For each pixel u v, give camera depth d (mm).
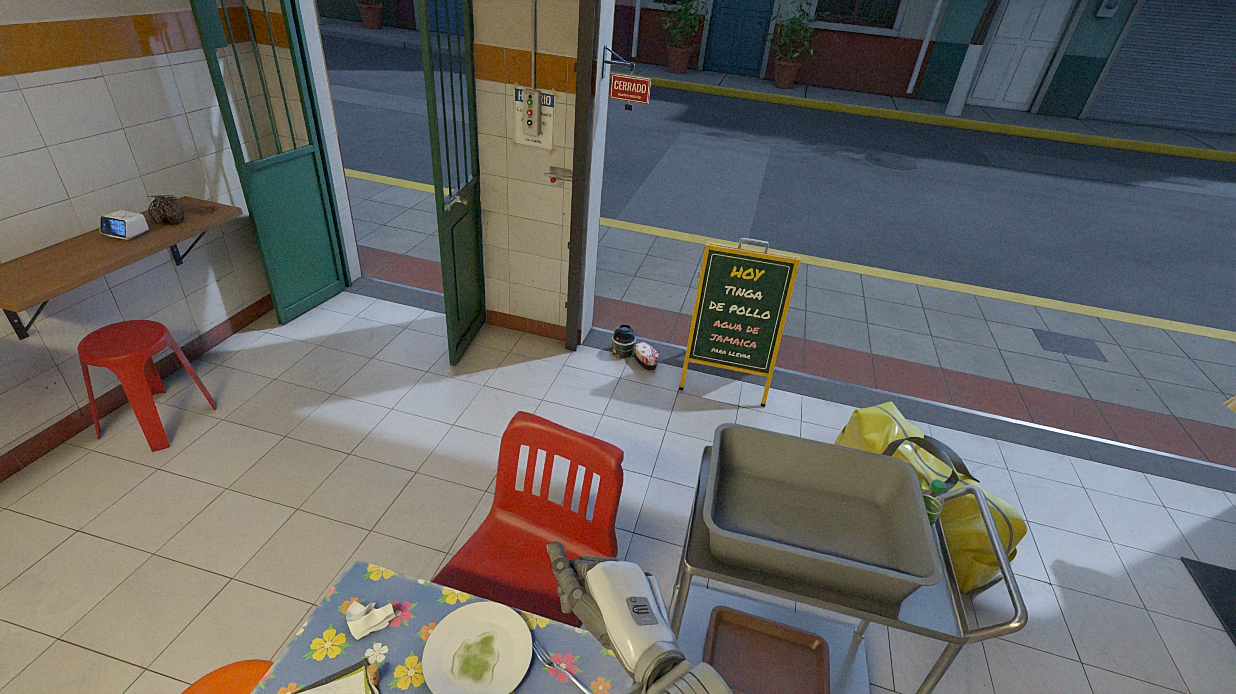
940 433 3190
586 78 2726
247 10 3068
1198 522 2826
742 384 3401
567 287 3413
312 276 3610
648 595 817
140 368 2519
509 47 2827
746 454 1724
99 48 2473
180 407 2892
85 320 2637
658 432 3013
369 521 2440
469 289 3364
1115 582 2507
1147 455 3187
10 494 2426
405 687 1220
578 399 3174
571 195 3119
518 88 2907
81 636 1999
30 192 2351
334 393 3058
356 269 3999
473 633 1314
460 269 3184
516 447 1845
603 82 2911
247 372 3143
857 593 1432
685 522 2563
